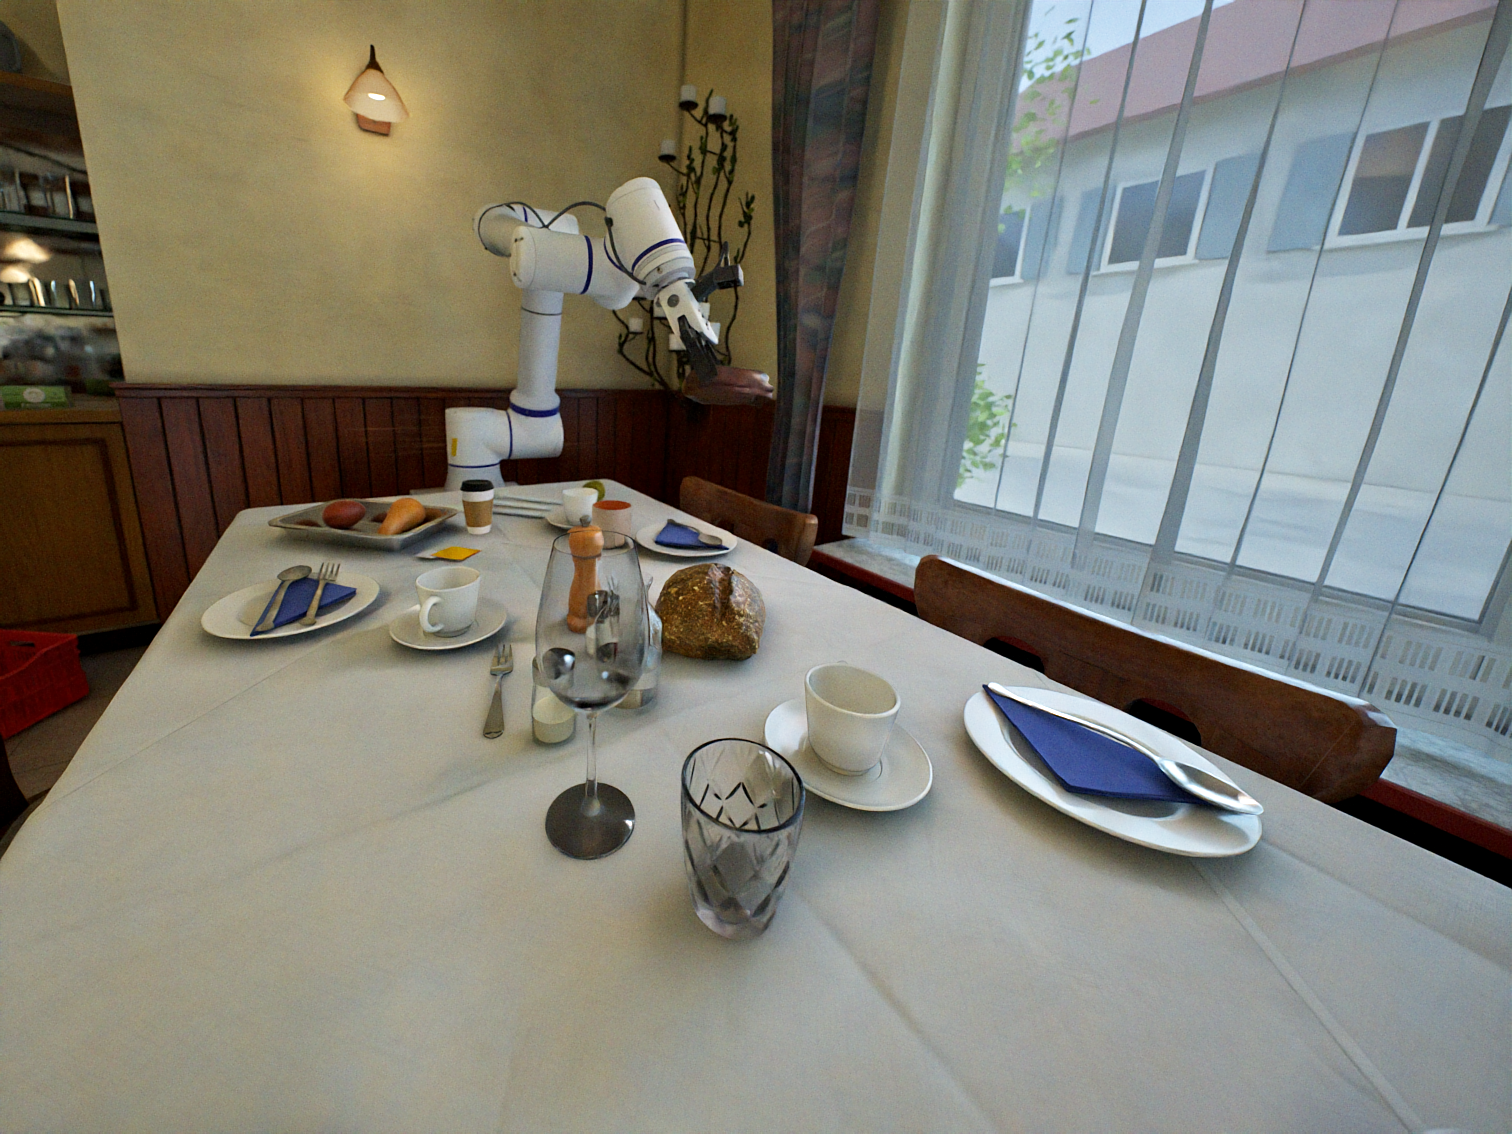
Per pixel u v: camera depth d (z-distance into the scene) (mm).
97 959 300
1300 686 503
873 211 1544
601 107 2149
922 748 464
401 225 1885
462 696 547
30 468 1683
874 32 1309
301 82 1669
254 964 300
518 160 2034
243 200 1658
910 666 634
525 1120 242
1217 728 559
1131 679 637
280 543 977
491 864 365
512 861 368
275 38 1617
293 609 671
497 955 309
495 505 1289
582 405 2361
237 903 333
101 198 1504
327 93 1706
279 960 303
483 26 1884
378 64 1612
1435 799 654
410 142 1847
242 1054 261
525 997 289
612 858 373
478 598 732
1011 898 354
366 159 1794
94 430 1739
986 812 423
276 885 346
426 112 1852
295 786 426
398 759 458
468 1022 277
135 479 1653
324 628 678
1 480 1656
